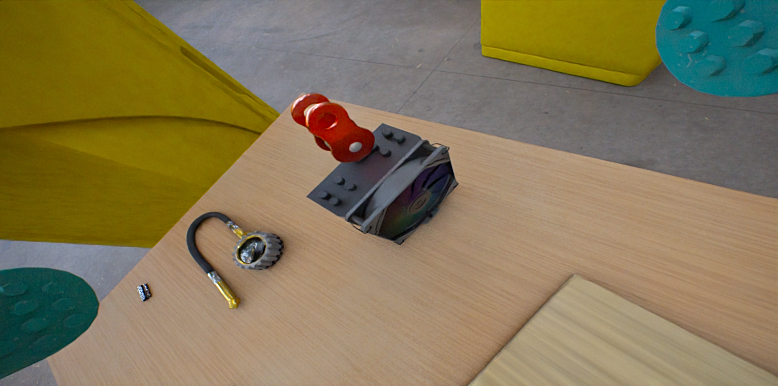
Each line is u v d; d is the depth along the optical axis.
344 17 2.181
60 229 0.837
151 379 0.377
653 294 0.256
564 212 0.310
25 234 0.819
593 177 0.317
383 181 0.230
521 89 1.378
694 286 0.250
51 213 0.716
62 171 0.537
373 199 0.231
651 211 0.285
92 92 0.493
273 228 0.427
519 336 0.263
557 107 1.275
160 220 0.896
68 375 0.424
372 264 0.352
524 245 0.308
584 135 1.178
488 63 1.518
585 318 0.254
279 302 0.369
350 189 0.232
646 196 0.292
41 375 1.520
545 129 1.245
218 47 2.637
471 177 0.363
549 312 0.264
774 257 0.242
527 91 1.362
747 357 0.222
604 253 0.281
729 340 0.229
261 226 0.436
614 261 0.276
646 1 0.898
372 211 0.233
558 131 1.222
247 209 0.461
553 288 0.282
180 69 0.713
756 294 0.235
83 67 0.495
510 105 1.357
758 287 0.237
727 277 0.246
